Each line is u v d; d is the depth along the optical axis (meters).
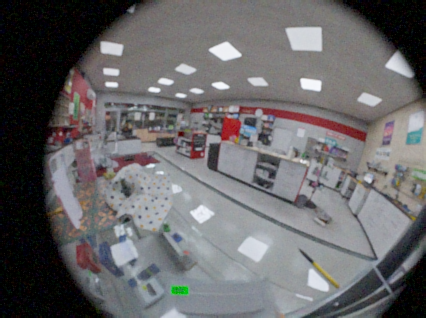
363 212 1.748
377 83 0.978
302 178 2.073
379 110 1.699
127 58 1.319
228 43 1.511
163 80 3.352
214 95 5.716
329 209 2.312
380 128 1.984
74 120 0.938
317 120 4.061
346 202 2.843
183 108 7.680
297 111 4.438
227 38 1.360
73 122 0.908
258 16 0.757
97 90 2.311
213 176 2.996
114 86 2.673
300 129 4.555
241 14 0.749
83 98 1.151
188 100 7.205
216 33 1.209
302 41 1.061
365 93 1.512
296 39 1.063
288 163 2.175
